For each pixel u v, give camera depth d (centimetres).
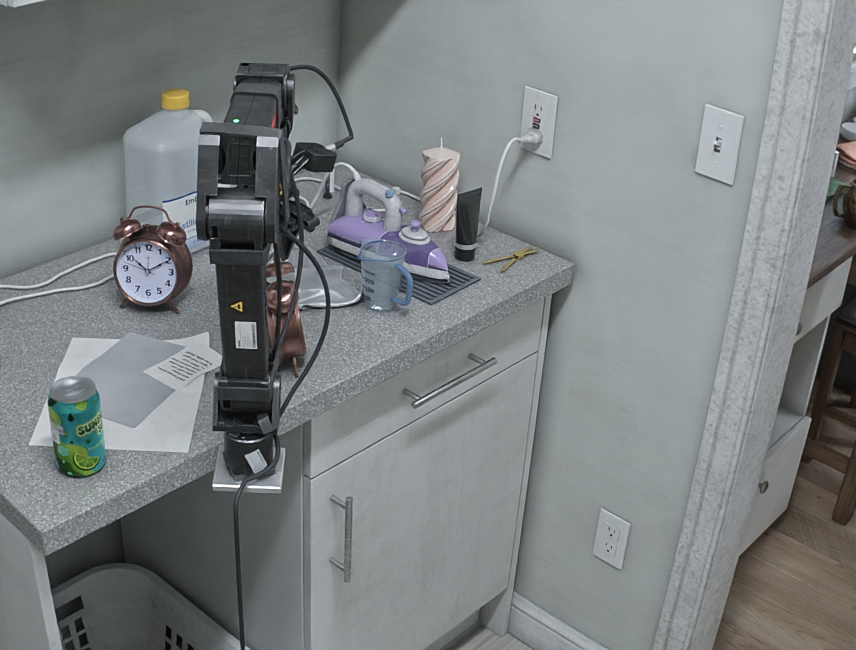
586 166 197.5
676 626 216.3
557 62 194.2
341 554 190.4
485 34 202.7
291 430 175.5
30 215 188.5
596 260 202.8
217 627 211.0
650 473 210.1
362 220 198.5
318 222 149.8
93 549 228.3
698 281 189.5
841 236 250.3
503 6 197.9
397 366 175.5
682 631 216.1
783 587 267.6
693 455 201.9
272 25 213.4
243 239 123.5
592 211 199.9
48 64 179.9
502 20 199.1
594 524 224.1
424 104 218.4
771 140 169.8
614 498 218.3
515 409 215.6
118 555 234.5
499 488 222.5
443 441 200.9
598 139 193.9
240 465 142.6
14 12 171.1
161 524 216.6
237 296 129.5
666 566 214.7
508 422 215.5
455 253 202.3
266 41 213.8
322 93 230.3
